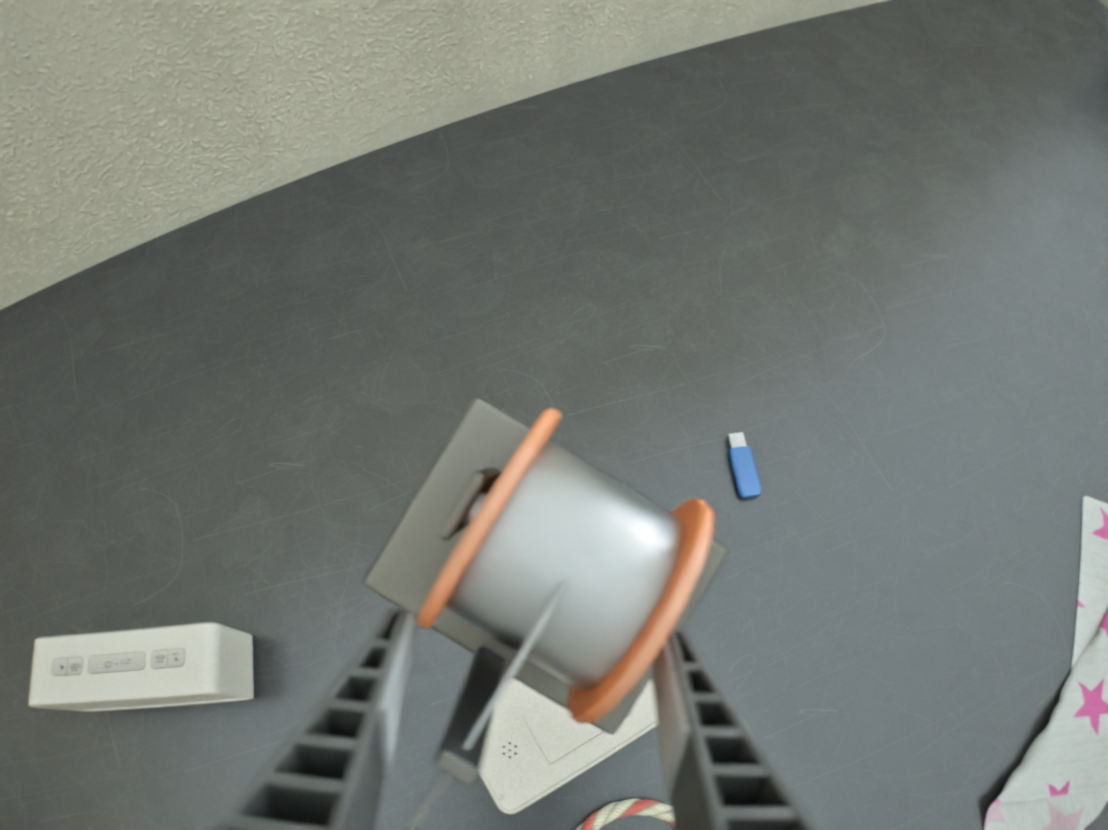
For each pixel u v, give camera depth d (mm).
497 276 609
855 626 482
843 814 429
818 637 479
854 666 470
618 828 430
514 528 127
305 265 617
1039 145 689
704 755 104
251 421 553
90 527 516
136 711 459
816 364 571
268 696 465
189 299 604
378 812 434
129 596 494
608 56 877
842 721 455
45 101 572
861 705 459
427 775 445
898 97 713
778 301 597
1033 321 590
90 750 446
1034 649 469
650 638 119
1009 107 714
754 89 712
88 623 484
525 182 655
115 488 530
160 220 763
